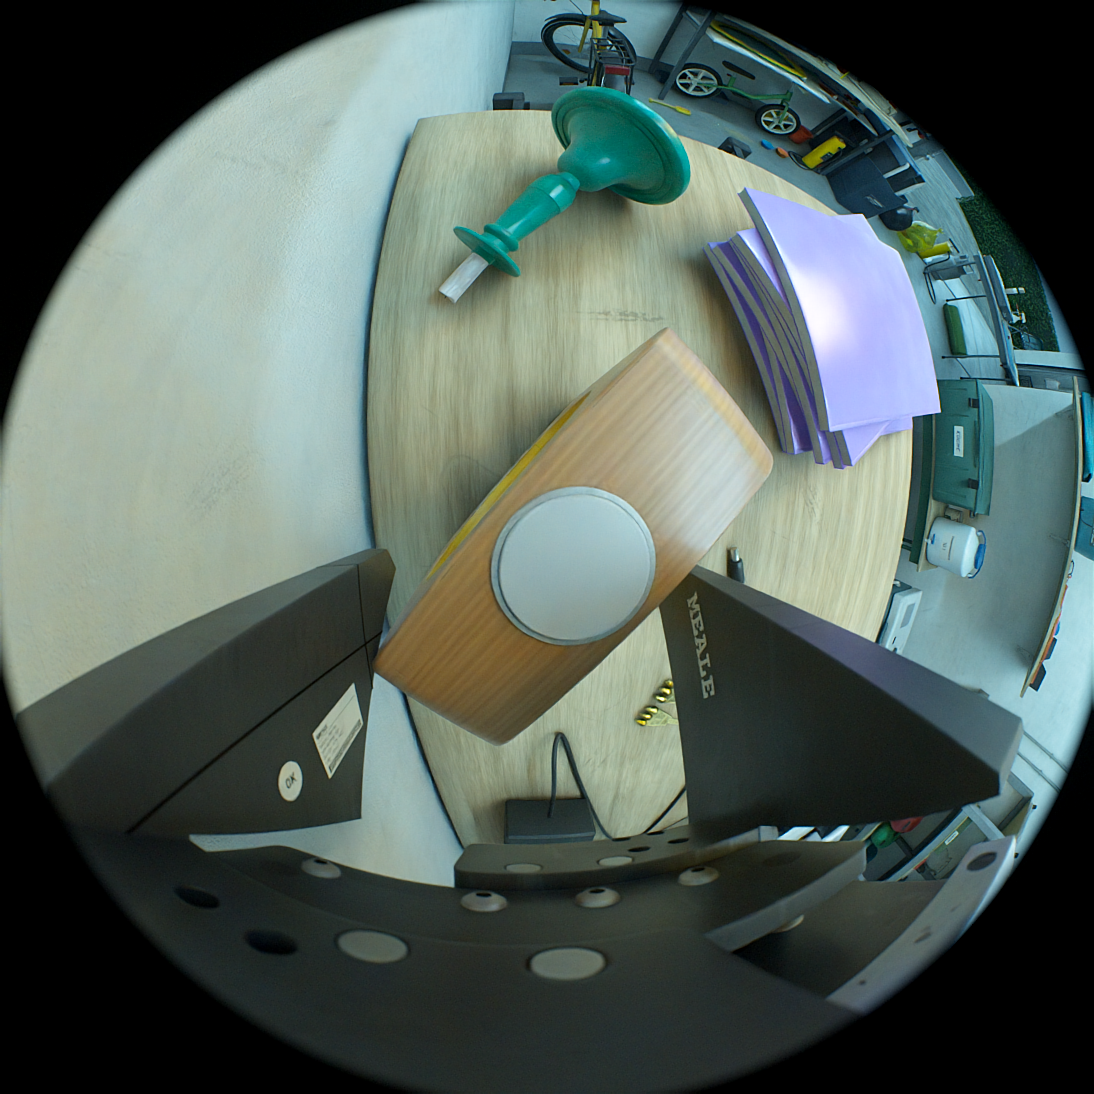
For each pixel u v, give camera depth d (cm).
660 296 17.6
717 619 6.6
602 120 7.2
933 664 93.8
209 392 6.2
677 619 8.6
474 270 14.1
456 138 11.5
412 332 16.8
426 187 13.2
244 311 6.6
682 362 6.4
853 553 25.1
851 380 13.9
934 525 83.8
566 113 7.7
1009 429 40.0
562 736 25.5
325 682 5.3
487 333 17.5
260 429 9.5
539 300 17.1
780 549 23.7
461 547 7.1
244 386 8.0
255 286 6.6
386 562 9.0
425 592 7.3
